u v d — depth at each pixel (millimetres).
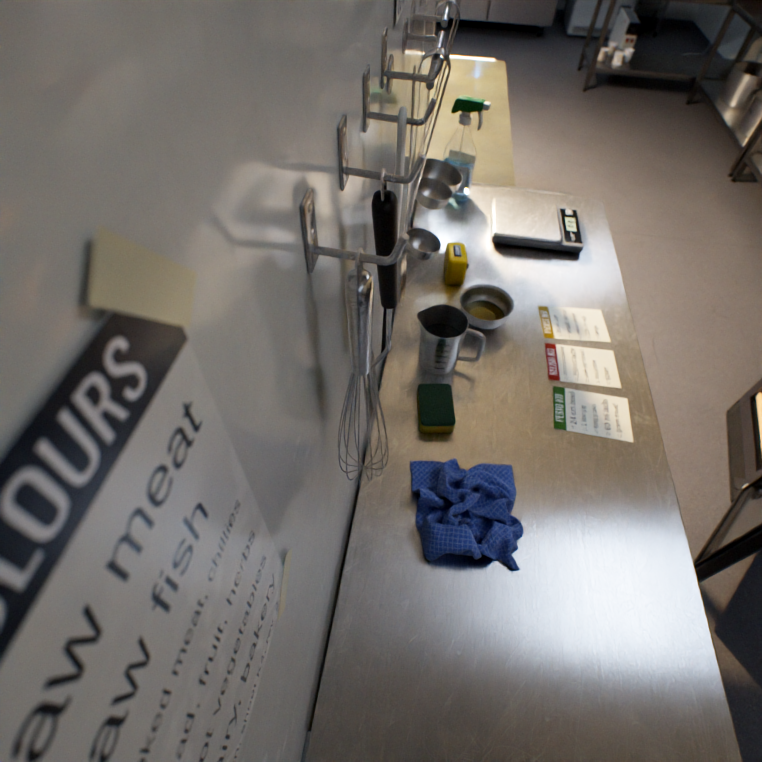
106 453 128
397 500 806
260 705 348
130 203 129
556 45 4969
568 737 612
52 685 119
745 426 1879
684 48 5048
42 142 99
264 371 257
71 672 126
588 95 4180
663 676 658
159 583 167
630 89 4298
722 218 3028
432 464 847
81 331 117
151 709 173
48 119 99
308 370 357
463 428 900
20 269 98
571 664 663
